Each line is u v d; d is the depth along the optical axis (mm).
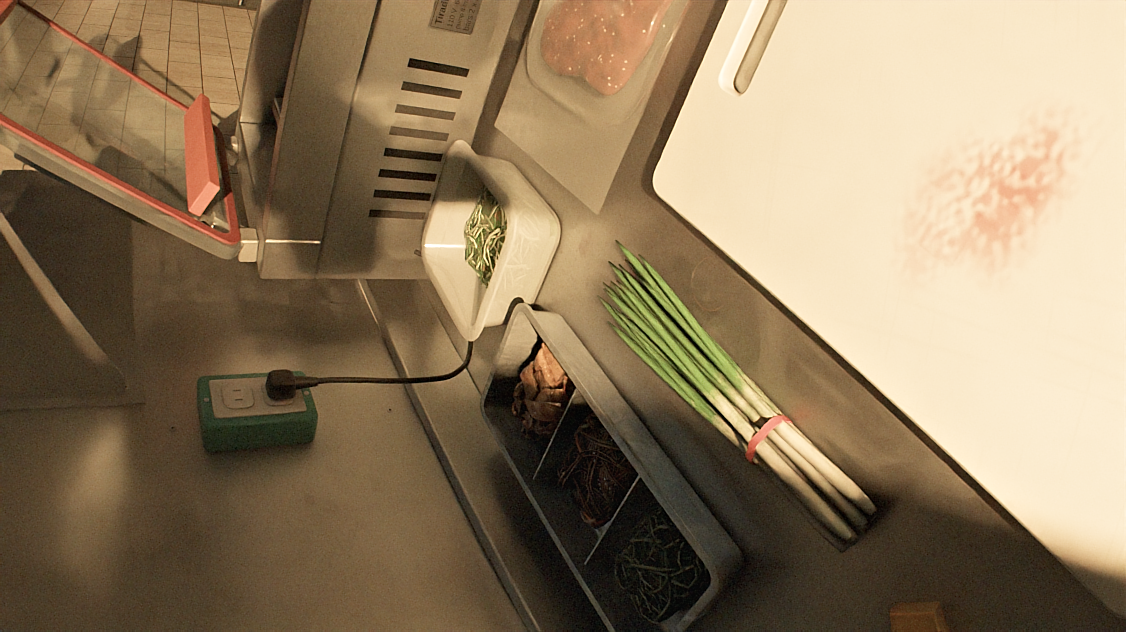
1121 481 264
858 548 397
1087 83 275
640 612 541
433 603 546
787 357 443
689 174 492
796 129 416
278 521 546
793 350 439
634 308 528
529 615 556
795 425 438
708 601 438
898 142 361
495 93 748
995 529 328
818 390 424
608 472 540
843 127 389
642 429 543
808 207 411
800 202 416
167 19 1447
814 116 405
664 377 510
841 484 386
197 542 491
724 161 465
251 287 787
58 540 424
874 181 374
